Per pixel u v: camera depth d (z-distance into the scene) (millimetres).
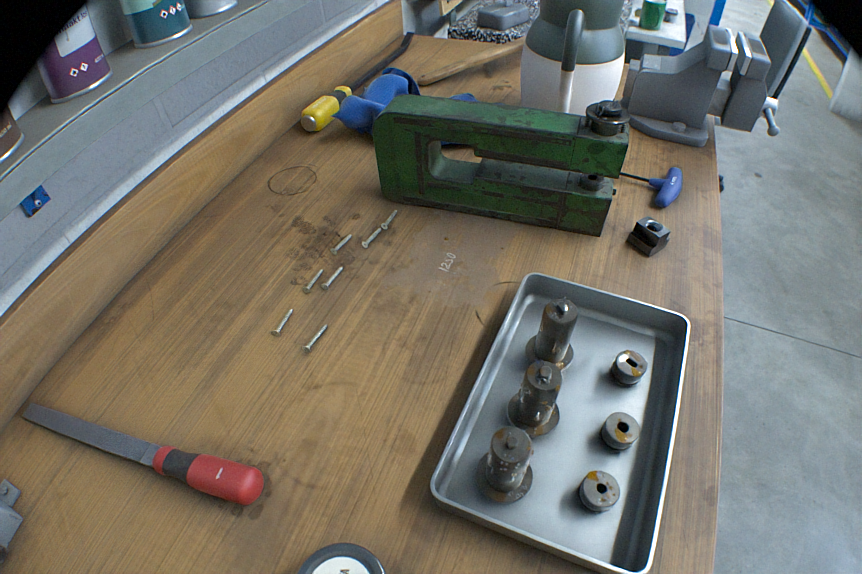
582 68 579
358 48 821
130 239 502
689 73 612
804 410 1396
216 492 345
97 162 451
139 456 374
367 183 618
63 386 434
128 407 419
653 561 333
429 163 529
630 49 1997
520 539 335
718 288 494
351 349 454
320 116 685
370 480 375
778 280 1738
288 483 375
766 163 2247
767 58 546
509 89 782
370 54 867
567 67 550
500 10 963
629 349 447
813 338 1566
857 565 1104
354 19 812
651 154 654
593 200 506
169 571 333
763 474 1278
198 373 441
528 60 614
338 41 756
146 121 493
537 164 490
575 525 350
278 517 358
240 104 611
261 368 443
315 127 692
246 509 362
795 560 1130
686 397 415
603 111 435
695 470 374
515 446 305
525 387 348
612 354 443
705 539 341
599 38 558
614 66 590
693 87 626
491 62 810
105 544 343
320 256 533
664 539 342
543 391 336
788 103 2715
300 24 680
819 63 3306
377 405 416
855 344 1547
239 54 589
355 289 502
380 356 448
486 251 533
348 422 407
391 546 345
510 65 822
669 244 537
